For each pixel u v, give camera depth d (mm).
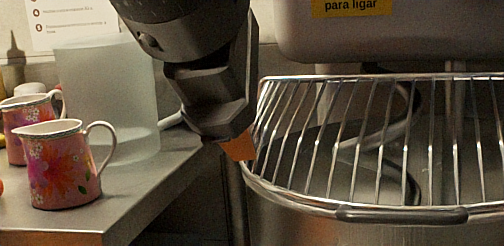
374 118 938
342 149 826
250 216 761
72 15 1295
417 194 866
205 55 448
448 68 773
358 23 739
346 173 963
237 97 494
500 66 913
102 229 719
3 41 1362
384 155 961
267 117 1286
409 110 666
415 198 861
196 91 486
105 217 752
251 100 503
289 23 761
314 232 644
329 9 740
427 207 582
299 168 919
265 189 673
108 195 821
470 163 926
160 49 443
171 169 898
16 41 1355
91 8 1279
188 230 1435
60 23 1308
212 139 512
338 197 973
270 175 872
